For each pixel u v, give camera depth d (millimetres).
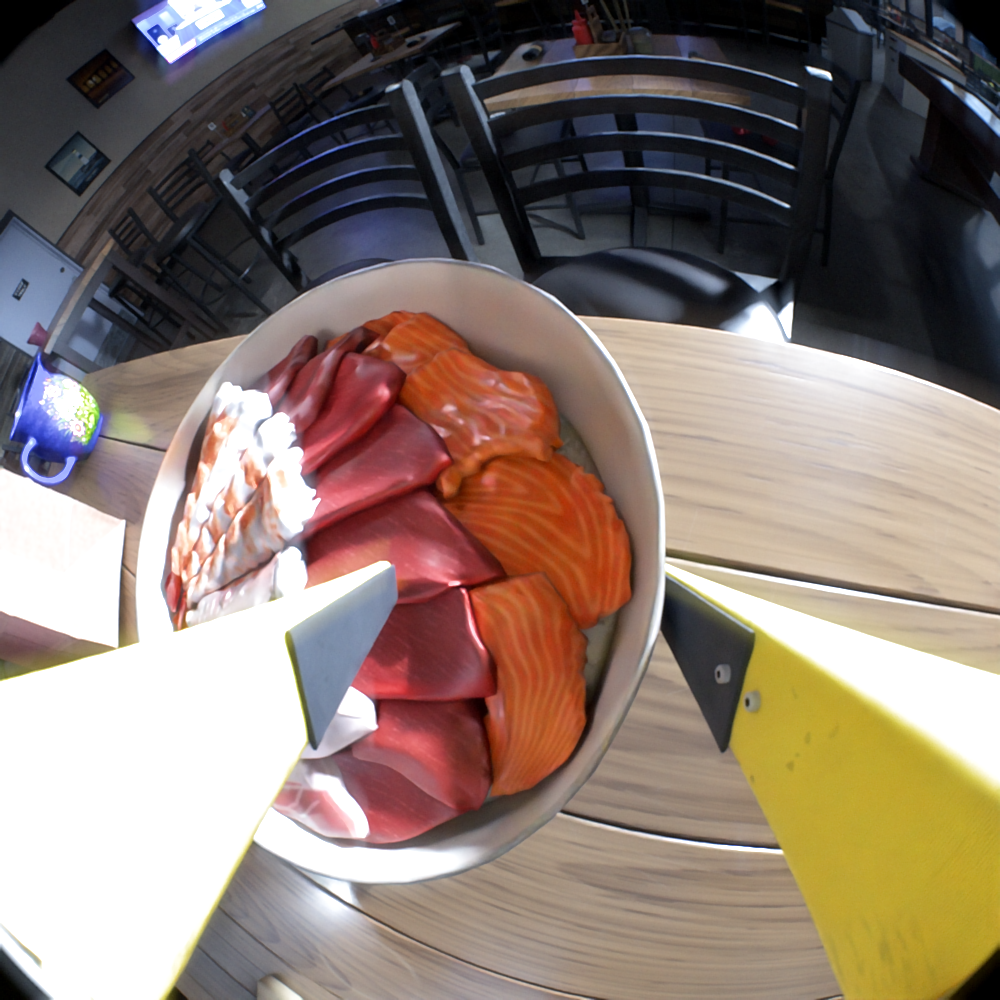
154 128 2245
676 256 509
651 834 122
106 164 1975
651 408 166
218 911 155
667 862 114
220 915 154
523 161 489
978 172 613
